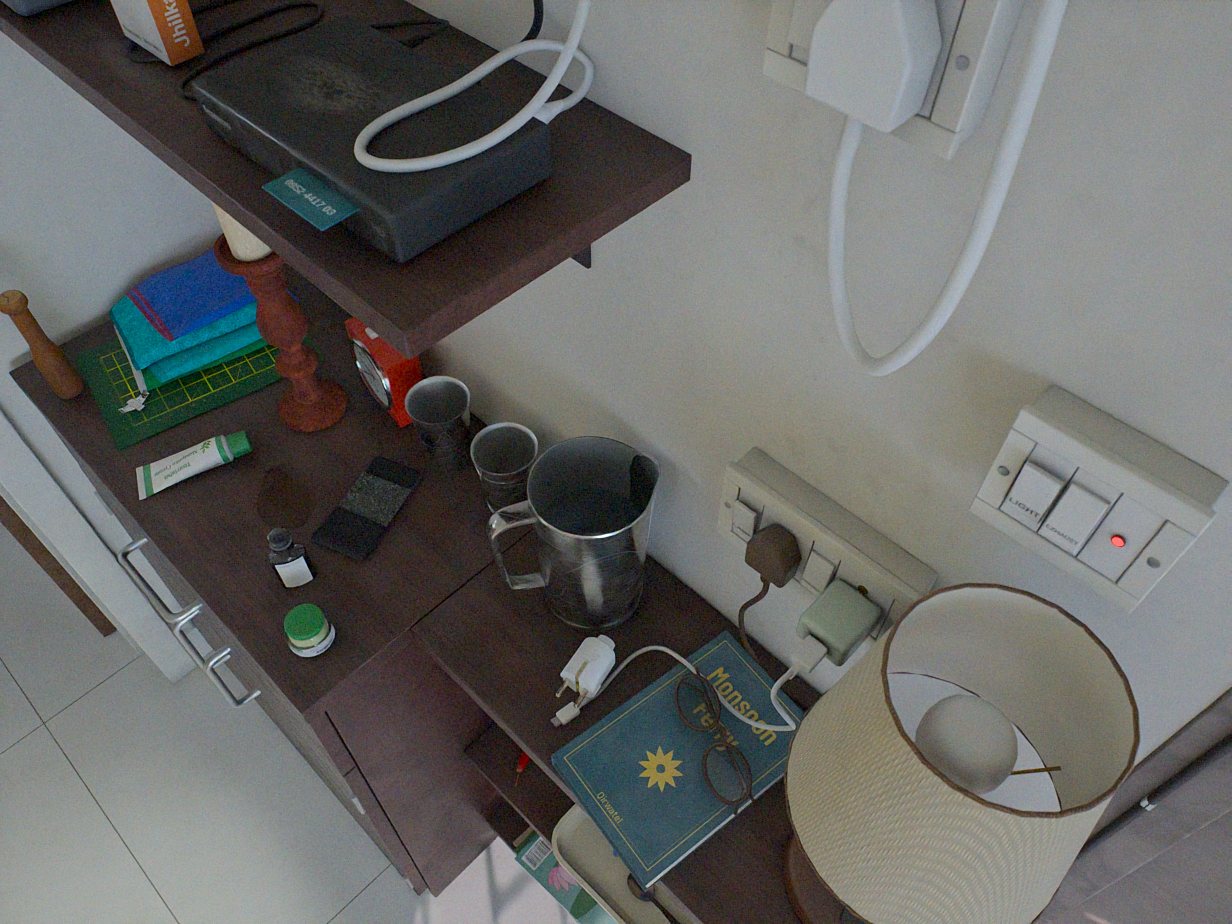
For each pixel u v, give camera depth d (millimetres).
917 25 363
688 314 656
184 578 910
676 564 899
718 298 622
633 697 810
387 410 1019
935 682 699
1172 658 518
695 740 786
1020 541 507
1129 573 466
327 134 508
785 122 497
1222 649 490
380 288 483
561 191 537
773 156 517
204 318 1071
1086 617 547
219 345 1071
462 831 1313
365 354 973
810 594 694
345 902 1389
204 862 1423
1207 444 429
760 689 815
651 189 549
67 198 1038
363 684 878
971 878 478
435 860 1298
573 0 559
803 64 431
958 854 467
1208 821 571
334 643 863
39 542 1438
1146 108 365
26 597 1711
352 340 991
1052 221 421
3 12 667
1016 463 477
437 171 487
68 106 986
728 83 510
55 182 1019
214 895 1394
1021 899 499
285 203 487
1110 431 450
